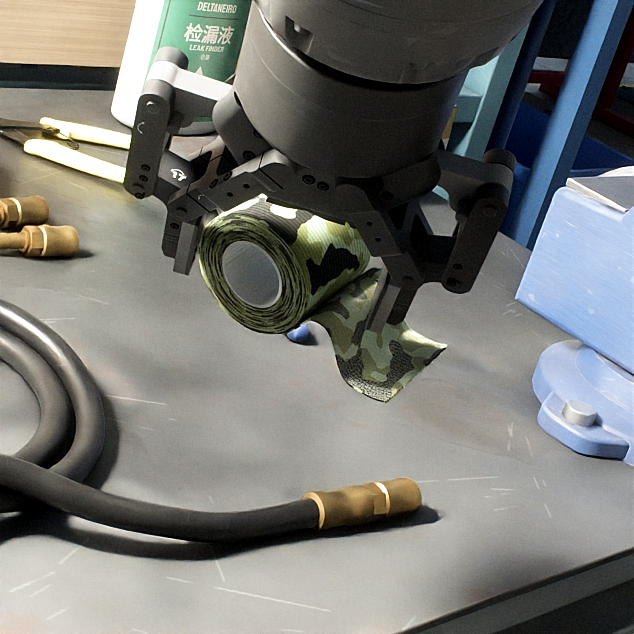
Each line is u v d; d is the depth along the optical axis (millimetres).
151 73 510
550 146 1875
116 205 1053
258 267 616
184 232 565
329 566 706
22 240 921
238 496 740
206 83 513
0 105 1178
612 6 1790
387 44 409
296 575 690
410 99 450
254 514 702
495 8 401
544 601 790
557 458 885
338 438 827
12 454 715
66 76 1307
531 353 1025
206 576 669
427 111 461
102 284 924
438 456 843
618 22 1806
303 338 924
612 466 897
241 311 606
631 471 899
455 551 752
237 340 906
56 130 1133
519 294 988
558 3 5591
